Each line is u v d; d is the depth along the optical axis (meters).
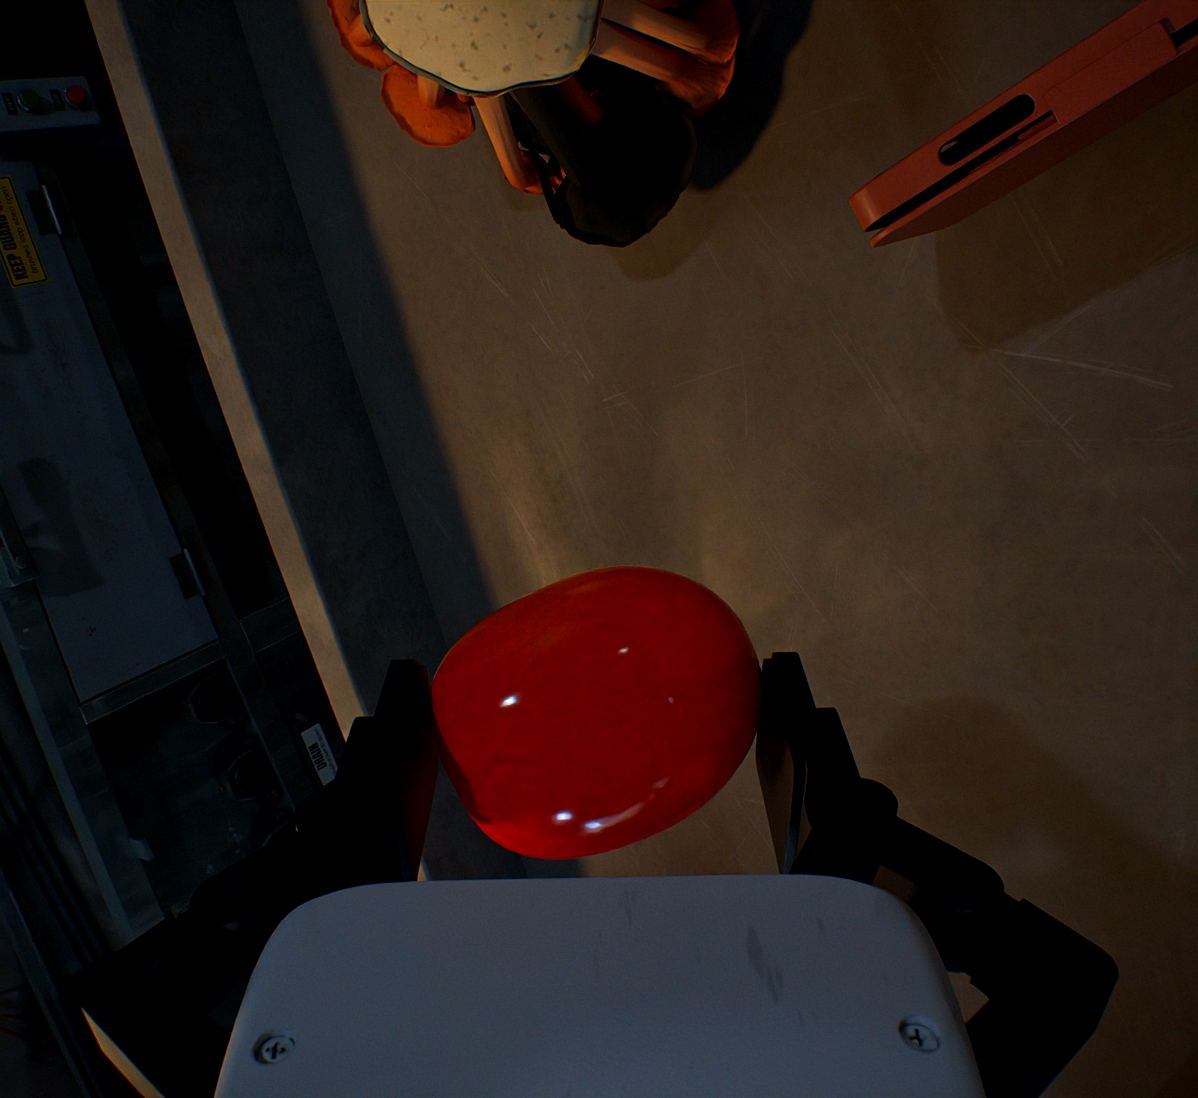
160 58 0.483
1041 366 0.327
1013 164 0.252
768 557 0.428
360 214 0.513
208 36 0.504
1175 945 0.368
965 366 0.344
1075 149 0.285
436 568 0.581
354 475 0.561
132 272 1.387
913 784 0.422
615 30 0.309
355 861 0.158
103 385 1.283
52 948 1.881
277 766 1.410
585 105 0.349
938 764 0.410
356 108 0.487
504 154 0.352
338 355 0.557
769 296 0.382
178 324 1.431
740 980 0.126
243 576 1.465
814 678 0.436
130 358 1.373
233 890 0.158
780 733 0.189
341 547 0.552
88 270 1.286
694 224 0.392
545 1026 0.120
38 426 1.216
